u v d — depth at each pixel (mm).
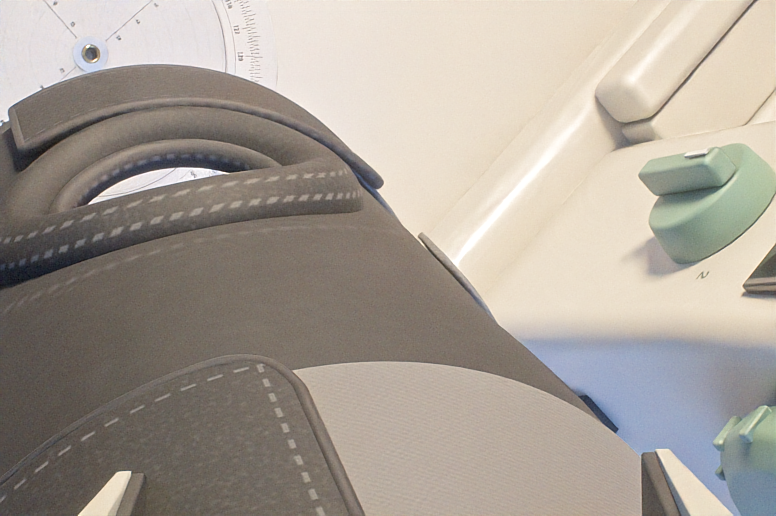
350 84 738
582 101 727
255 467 251
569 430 281
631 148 712
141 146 385
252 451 254
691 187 585
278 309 295
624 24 761
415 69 750
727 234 574
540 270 675
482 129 761
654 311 578
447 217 727
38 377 300
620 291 608
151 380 282
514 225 705
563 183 716
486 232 702
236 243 321
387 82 745
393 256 333
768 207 576
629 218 653
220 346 286
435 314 305
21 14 680
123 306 306
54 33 684
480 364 293
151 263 319
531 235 708
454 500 249
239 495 247
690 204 581
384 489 249
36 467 270
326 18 735
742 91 727
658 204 602
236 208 333
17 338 321
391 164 743
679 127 713
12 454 286
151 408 268
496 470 258
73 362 296
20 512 264
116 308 306
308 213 342
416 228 746
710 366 554
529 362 308
